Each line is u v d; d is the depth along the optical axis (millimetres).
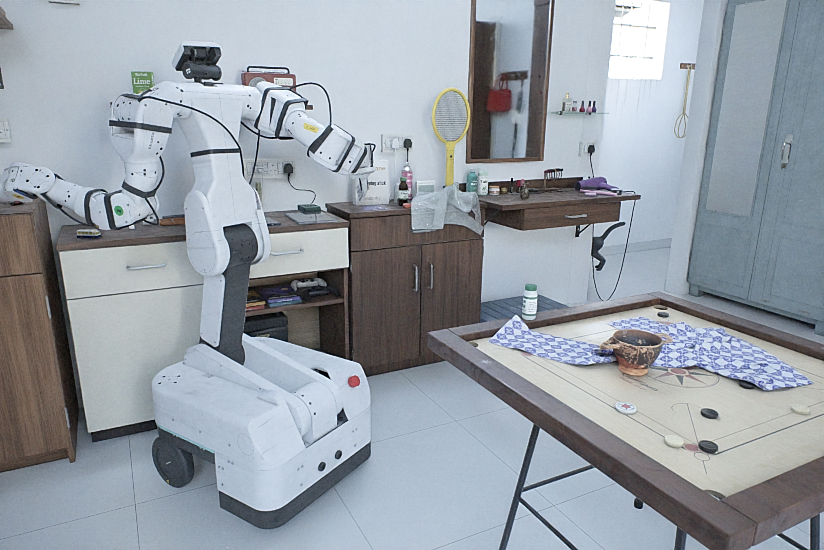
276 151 2594
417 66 2794
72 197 1707
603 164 4962
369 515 1833
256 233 1897
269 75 2382
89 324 2059
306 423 1756
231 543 1710
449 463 2108
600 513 1850
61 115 2201
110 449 2179
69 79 2184
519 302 3287
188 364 1997
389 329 2723
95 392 2125
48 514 1826
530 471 2065
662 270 4746
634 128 5017
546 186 3307
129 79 2271
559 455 2163
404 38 2730
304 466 1756
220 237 1764
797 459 1014
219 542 1713
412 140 2845
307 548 1692
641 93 4954
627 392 1254
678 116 5219
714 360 1395
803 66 3241
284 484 1692
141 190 1651
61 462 2096
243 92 1846
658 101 5065
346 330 2550
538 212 2845
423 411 2474
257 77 2360
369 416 2016
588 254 3608
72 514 1827
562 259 3521
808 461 1009
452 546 1704
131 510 1847
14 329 1891
